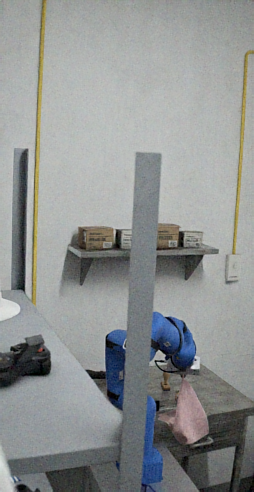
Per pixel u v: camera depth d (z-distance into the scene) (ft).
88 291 7.521
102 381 7.427
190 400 6.479
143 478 5.393
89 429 2.542
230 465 9.082
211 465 8.916
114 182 7.394
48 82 6.822
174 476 5.585
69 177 7.146
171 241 7.340
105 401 2.855
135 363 2.372
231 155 8.015
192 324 8.256
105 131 7.223
